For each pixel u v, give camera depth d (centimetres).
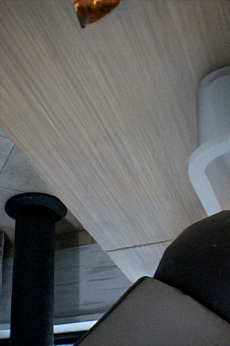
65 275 231.7
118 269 225.1
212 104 30.9
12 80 28.5
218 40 26.5
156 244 47.0
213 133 33.3
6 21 24.8
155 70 28.3
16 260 202.3
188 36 26.2
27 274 196.5
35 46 26.4
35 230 207.0
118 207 41.0
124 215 42.1
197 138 33.7
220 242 5.8
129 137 33.4
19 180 203.0
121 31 25.8
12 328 187.6
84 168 36.2
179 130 33.0
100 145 34.0
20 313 188.3
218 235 5.9
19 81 28.6
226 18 25.2
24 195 210.4
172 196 39.9
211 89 29.8
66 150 34.3
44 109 30.7
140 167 36.3
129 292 6.1
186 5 24.5
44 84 28.9
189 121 32.2
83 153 34.7
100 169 36.4
